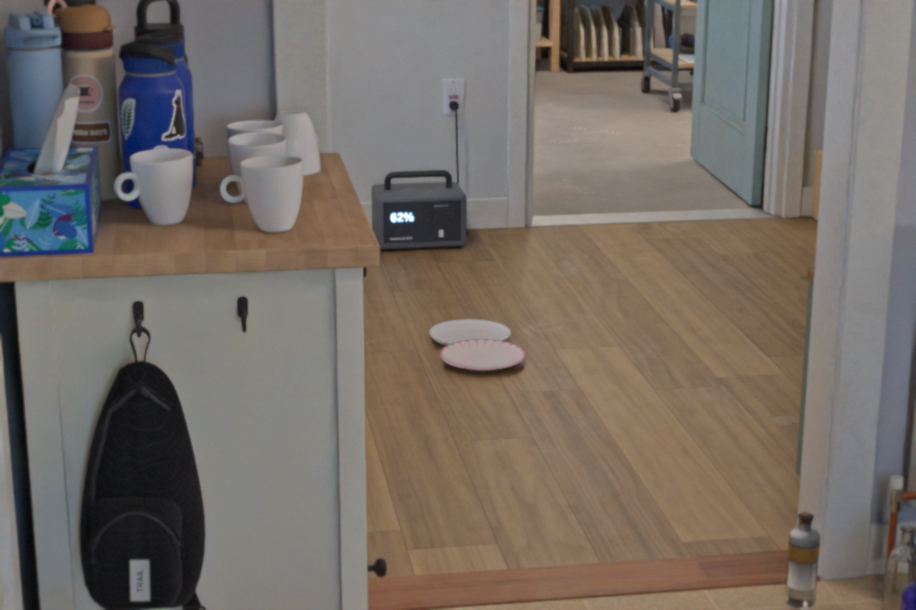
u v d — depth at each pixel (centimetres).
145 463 211.7
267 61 270.1
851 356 300.0
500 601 303.4
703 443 378.2
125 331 213.5
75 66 228.1
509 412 396.7
